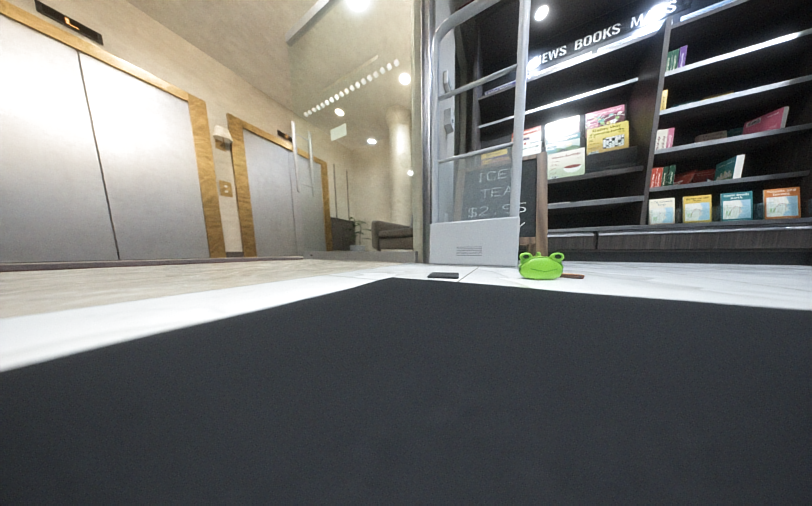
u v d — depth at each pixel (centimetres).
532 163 94.4
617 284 37.3
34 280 44.7
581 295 27.2
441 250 86.5
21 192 115.6
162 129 161.9
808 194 82.3
